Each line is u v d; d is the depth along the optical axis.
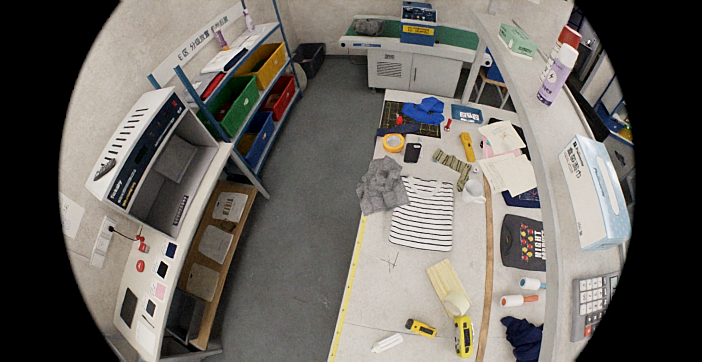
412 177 1.077
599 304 0.176
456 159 1.115
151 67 1.044
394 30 2.176
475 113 1.278
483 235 0.906
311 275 1.703
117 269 0.934
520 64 0.522
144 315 0.842
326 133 2.427
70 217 0.595
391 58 2.184
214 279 1.512
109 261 0.874
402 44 1.975
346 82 2.868
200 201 1.207
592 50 2.162
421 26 1.745
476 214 0.961
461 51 1.853
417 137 1.217
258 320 1.531
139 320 0.821
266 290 1.659
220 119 1.718
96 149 0.771
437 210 0.972
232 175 2.210
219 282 1.513
